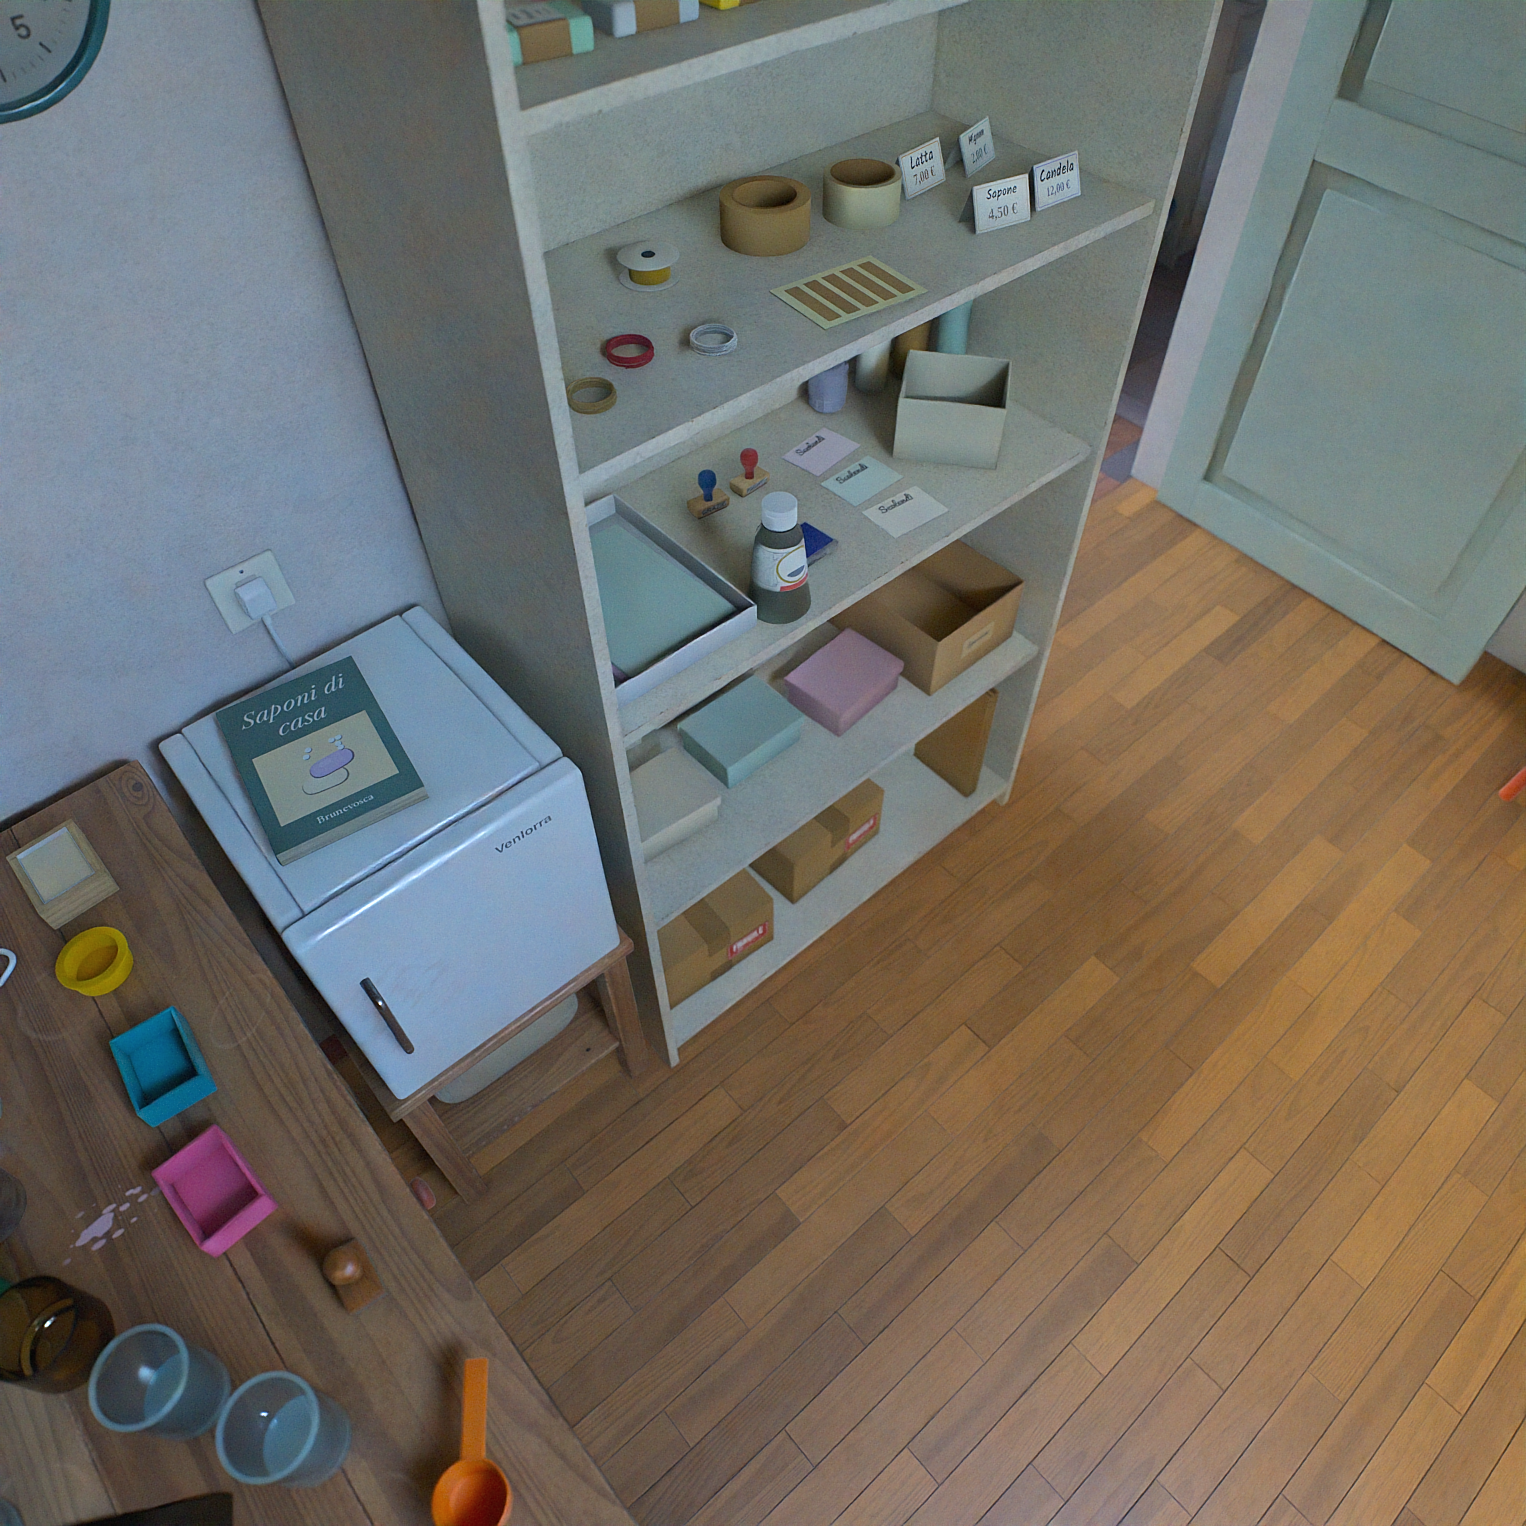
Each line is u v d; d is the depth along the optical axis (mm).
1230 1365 1592
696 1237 1724
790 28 813
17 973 1045
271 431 1147
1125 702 2435
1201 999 1975
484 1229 1733
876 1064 1905
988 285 1173
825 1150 1810
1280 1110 1840
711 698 1833
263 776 1178
